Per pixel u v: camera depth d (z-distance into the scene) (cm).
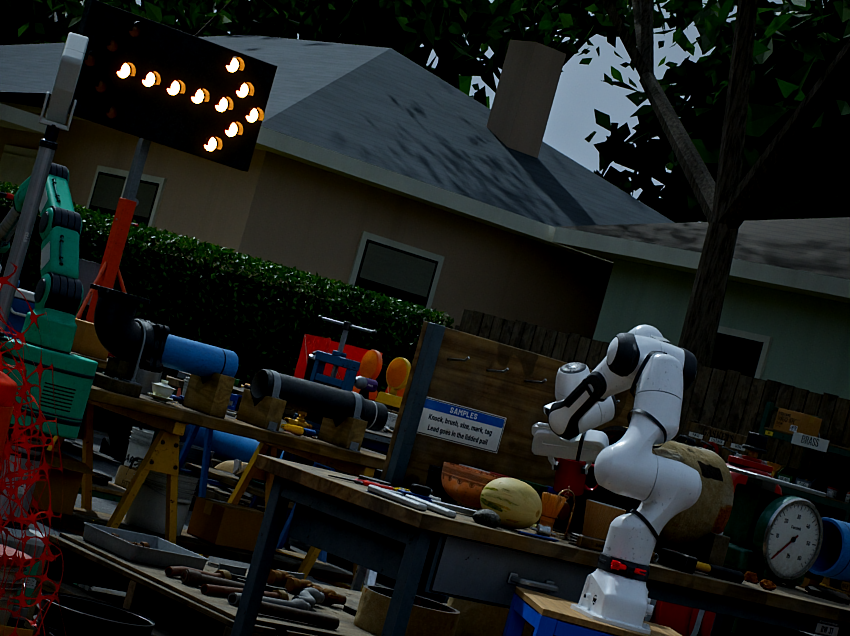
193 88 1549.4
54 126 739.9
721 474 612.0
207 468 1271.8
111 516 834.5
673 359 532.2
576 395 566.2
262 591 575.5
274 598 621.7
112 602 669.9
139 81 1524.0
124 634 572.0
